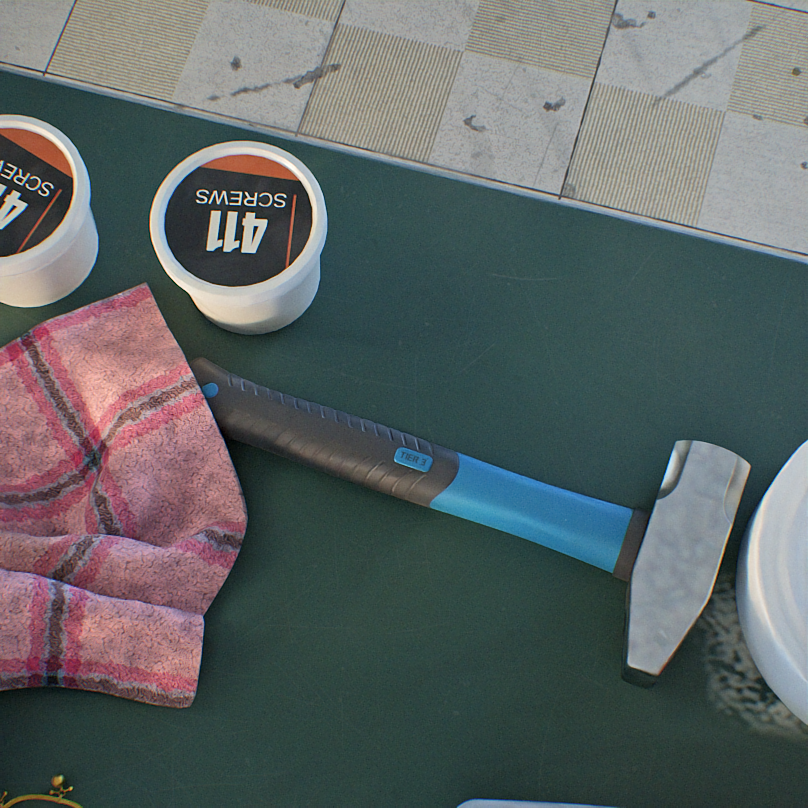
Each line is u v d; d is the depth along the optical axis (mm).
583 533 700
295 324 775
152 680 703
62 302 783
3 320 781
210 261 719
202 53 1771
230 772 698
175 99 1751
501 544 732
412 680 710
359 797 693
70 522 737
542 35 1766
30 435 754
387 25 1777
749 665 708
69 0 1803
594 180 1698
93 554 701
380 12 1783
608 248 785
